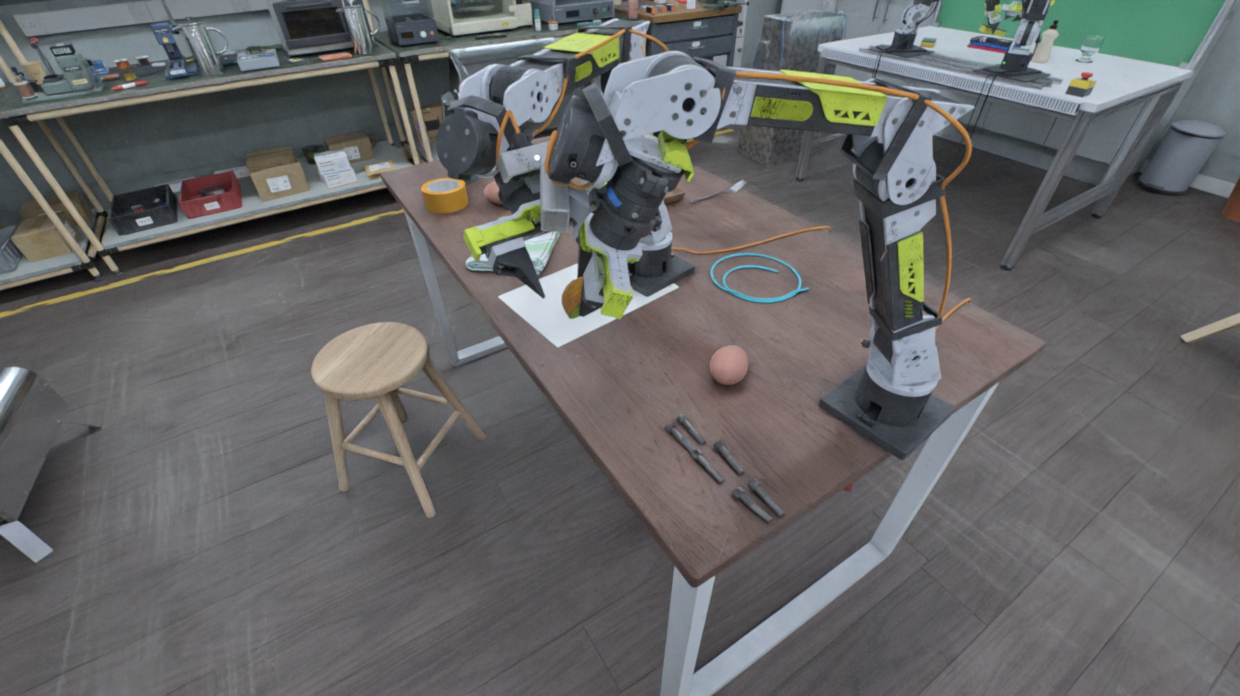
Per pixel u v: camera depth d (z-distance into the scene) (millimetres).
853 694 1166
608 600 1337
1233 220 2864
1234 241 2686
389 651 1249
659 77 417
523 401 1877
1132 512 1496
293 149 3318
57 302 2412
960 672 1194
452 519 1520
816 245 1190
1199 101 3048
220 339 2177
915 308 629
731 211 1326
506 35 2972
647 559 1419
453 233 1260
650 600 1335
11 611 1323
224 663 1230
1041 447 1682
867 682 1183
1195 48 2370
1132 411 1793
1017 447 1684
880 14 3884
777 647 1244
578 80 657
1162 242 2682
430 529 1496
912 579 1363
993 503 1530
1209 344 2058
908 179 512
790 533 1470
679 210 1334
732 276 1097
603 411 812
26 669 1217
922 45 2760
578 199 507
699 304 1022
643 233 526
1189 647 1217
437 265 2596
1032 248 2649
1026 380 1918
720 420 794
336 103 3306
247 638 1273
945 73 2345
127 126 2833
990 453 1668
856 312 996
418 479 1457
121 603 1339
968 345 918
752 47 4758
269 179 2780
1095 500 1529
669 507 681
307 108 3238
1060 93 2084
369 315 2287
